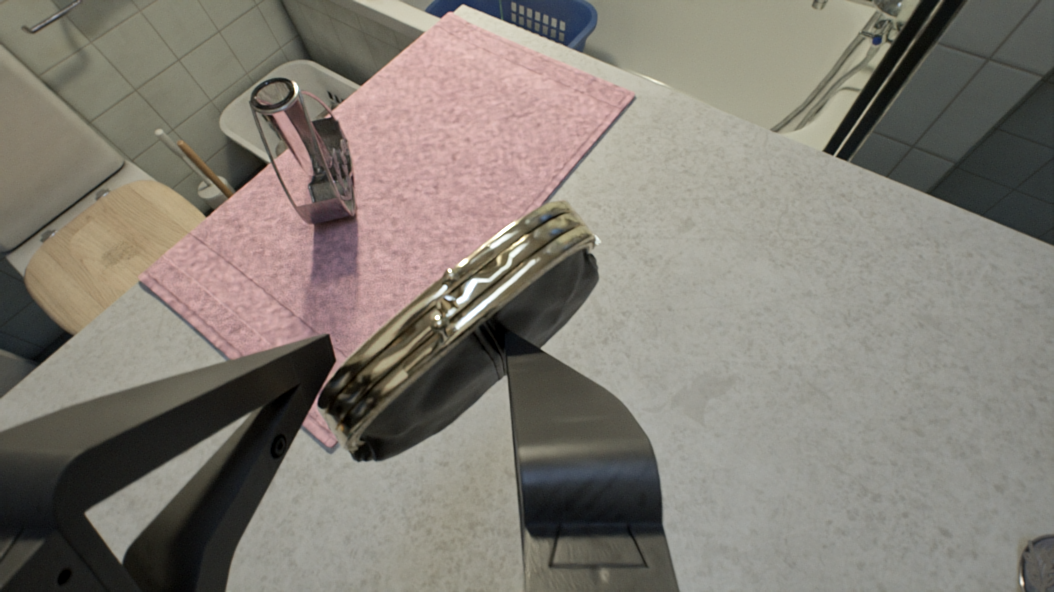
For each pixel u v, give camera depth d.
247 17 1.551
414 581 0.416
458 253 0.558
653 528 0.067
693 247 0.544
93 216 1.187
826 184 0.569
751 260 0.532
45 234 1.192
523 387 0.095
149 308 0.560
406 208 0.593
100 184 1.304
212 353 0.528
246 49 1.598
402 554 0.426
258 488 0.114
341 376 0.118
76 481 0.073
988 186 1.429
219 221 0.604
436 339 0.113
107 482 0.077
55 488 0.070
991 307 0.488
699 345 0.492
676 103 0.645
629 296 0.523
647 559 0.063
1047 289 0.492
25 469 0.071
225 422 0.103
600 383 0.482
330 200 0.540
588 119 0.638
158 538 0.101
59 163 1.200
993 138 1.330
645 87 0.662
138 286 0.575
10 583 0.064
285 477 0.463
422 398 0.137
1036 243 0.516
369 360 0.116
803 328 0.493
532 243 0.123
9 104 1.073
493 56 0.707
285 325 0.532
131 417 0.085
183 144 1.329
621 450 0.069
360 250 0.570
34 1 1.155
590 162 0.610
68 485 0.072
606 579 0.061
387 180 0.615
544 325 0.160
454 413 0.166
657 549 0.064
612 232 0.561
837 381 0.466
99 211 1.194
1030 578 0.375
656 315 0.511
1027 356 0.464
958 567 0.393
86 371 0.530
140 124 1.461
